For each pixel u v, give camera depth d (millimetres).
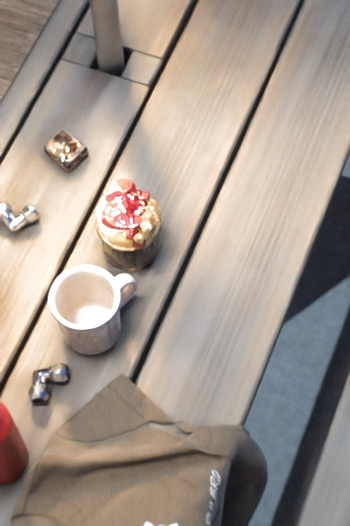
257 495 1438
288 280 1398
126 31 1596
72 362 1352
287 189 1462
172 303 1388
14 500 1272
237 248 1422
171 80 1552
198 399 1325
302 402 2109
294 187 1464
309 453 2061
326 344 2165
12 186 1475
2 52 1578
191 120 1519
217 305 1384
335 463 1611
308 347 2163
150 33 1593
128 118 1523
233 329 1368
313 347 2162
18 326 1377
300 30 1589
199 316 1377
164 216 1447
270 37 1584
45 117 1527
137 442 1290
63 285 1309
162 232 1436
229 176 1474
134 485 1274
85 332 1282
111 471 1281
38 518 1259
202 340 1362
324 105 1525
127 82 1552
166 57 1584
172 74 1557
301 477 2040
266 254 1417
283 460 2056
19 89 1551
